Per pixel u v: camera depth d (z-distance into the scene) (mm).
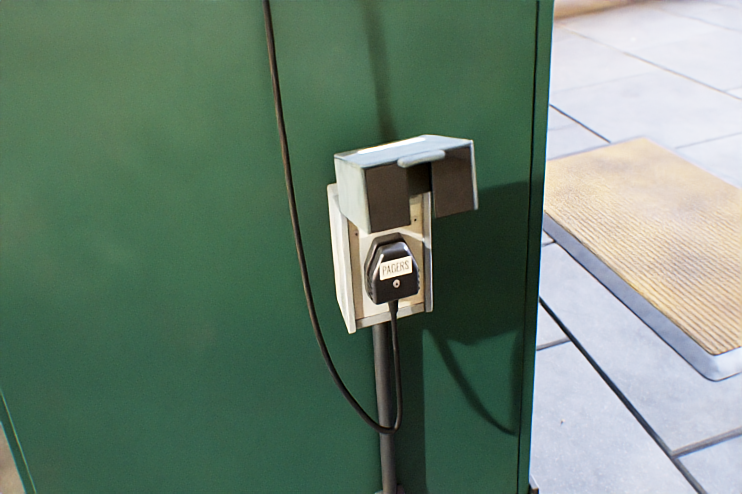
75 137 519
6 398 583
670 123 2062
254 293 613
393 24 556
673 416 1051
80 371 593
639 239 1482
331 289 634
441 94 591
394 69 570
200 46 519
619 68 2579
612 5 3487
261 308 621
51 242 544
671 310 1257
